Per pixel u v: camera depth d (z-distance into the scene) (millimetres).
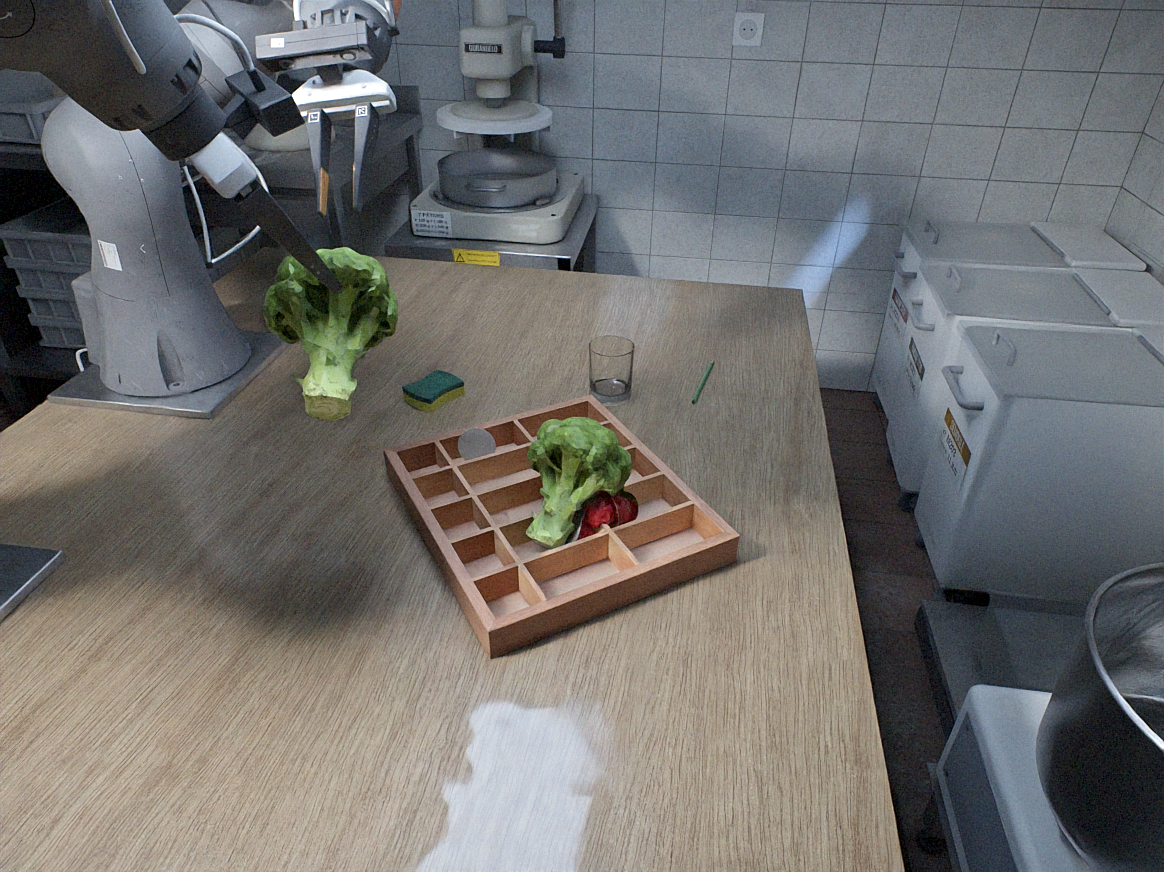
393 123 2382
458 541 1001
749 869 711
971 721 1229
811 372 1479
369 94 889
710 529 1054
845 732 831
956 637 1779
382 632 931
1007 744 1156
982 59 2246
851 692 874
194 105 662
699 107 2408
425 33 2395
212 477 1172
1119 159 2343
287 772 780
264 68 1252
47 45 549
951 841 1276
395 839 727
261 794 761
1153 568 1048
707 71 2352
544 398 1380
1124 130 2300
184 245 1268
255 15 1218
